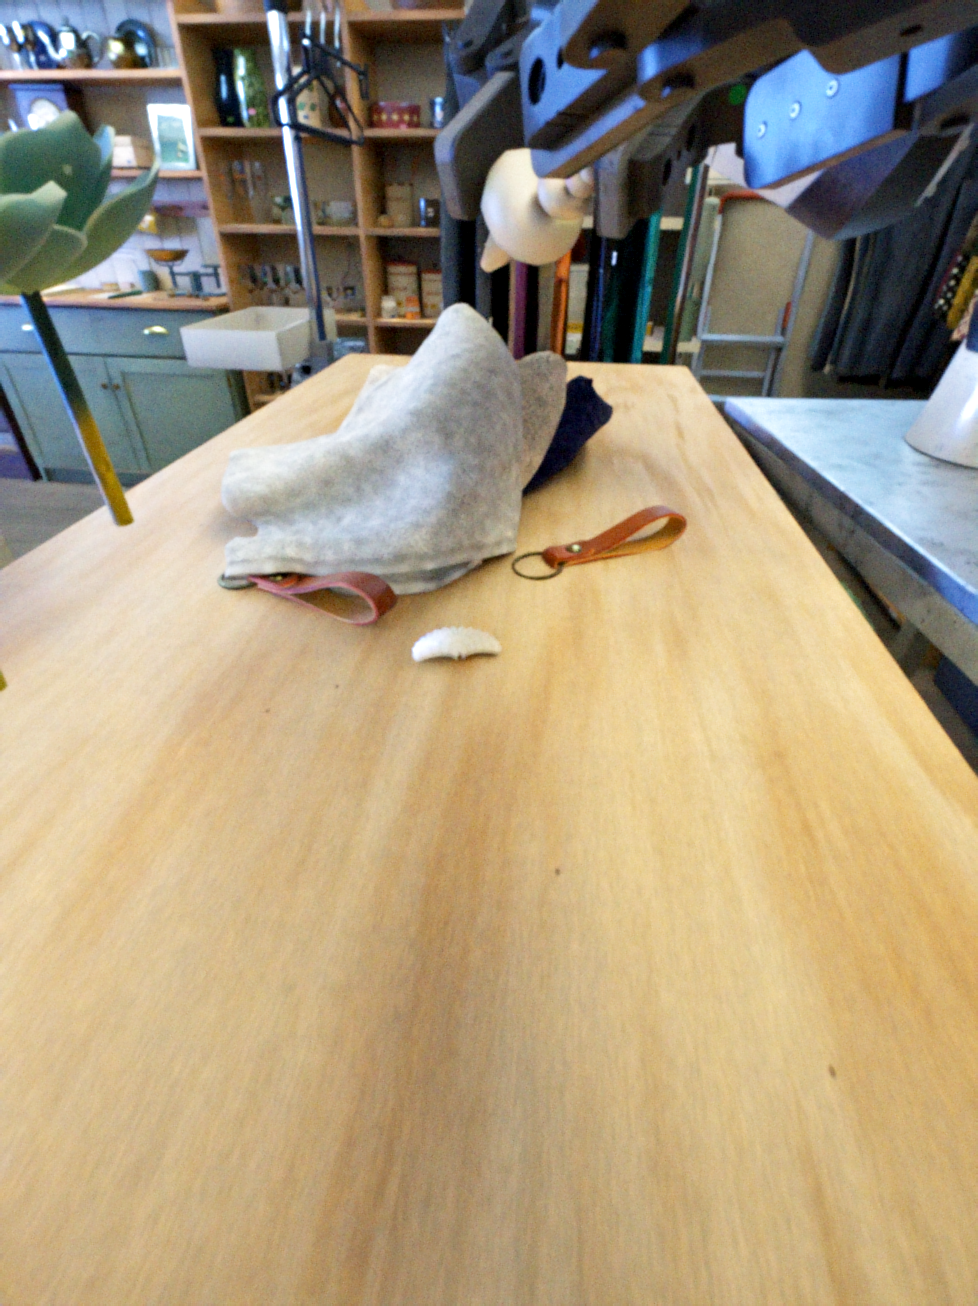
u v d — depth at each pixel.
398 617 0.349
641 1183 0.147
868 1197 0.145
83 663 0.311
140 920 0.199
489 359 0.412
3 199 0.147
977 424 0.529
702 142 0.170
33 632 0.333
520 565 0.403
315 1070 0.165
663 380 0.856
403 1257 0.136
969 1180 0.148
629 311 1.215
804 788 0.249
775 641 0.335
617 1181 0.147
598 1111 0.158
